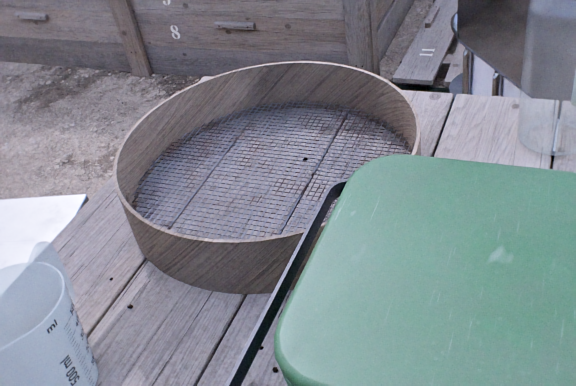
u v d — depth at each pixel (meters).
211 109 0.937
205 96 0.921
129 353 0.644
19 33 3.117
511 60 1.458
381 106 0.871
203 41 2.738
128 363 0.635
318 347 0.367
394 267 0.407
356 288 0.398
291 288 0.677
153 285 0.713
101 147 2.520
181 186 0.827
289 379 0.360
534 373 0.336
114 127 2.626
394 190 0.466
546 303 0.370
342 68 0.889
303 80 0.930
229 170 0.839
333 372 0.353
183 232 0.776
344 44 2.494
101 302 0.705
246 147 0.900
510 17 1.413
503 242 0.411
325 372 0.354
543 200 0.436
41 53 3.147
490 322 0.365
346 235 0.436
